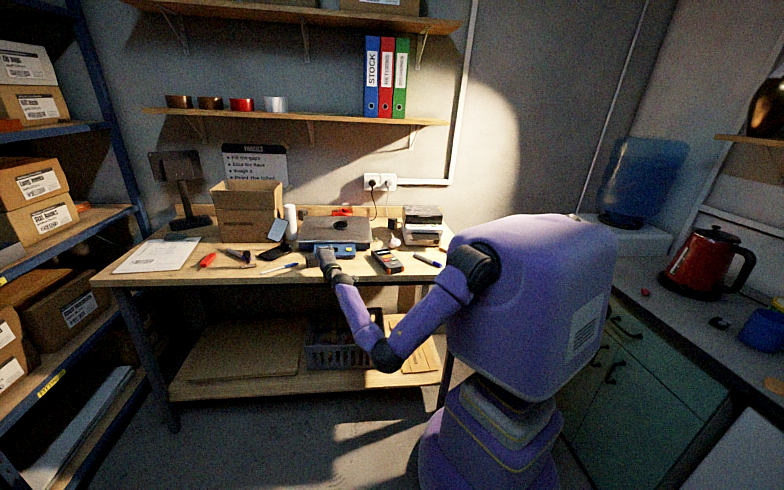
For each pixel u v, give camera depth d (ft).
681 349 3.102
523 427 3.336
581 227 2.916
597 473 4.170
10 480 3.104
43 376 3.579
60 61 4.245
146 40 4.246
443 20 3.906
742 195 3.977
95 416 4.468
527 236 2.734
